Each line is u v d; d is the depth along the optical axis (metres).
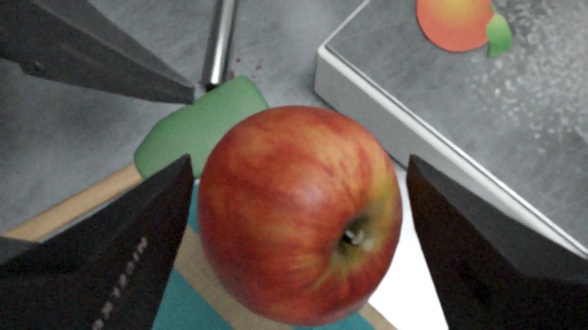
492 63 0.260
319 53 0.270
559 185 0.239
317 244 0.106
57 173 0.318
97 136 0.325
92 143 0.324
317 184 0.104
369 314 0.284
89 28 0.139
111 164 0.319
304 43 0.344
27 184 0.316
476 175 0.246
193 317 0.285
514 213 0.243
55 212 0.298
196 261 0.295
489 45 0.262
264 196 0.105
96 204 0.301
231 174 0.112
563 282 0.063
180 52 0.344
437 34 0.263
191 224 0.302
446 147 0.250
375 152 0.116
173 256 0.114
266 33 0.347
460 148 0.245
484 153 0.244
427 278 0.294
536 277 0.069
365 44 0.264
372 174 0.111
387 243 0.125
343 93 0.288
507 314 0.078
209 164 0.125
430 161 0.271
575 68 0.258
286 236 0.104
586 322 0.060
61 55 0.155
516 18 0.268
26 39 0.155
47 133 0.326
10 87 0.337
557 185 0.239
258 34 0.347
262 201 0.105
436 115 0.251
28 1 0.136
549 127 0.248
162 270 0.108
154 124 0.327
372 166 0.112
